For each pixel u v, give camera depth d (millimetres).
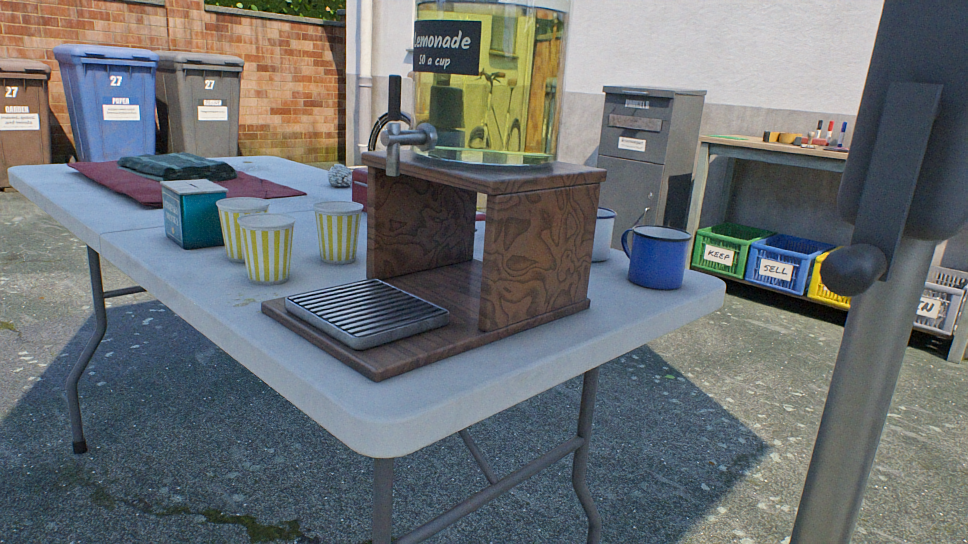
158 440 1740
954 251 2957
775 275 3113
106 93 4598
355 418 546
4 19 4726
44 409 1850
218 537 1403
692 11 3644
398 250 855
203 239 977
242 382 2084
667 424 2008
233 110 5303
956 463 1901
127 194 1235
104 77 4556
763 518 1593
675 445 1892
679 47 3734
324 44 6610
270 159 1918
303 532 1436
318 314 673
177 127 5146
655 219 3535
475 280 873
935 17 338
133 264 920
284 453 1721
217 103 5187
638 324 807
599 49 4116
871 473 1819
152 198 1209
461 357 665
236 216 895
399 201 835
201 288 811
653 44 3846
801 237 3426
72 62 4432
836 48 3161
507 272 694
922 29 343
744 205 3616
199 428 1809
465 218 931
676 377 2340
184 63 4888
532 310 745
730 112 3585
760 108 3466
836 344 2764
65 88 4813
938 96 327
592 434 1920
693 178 3806
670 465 1790
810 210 3371
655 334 848
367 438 546
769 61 3394
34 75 4363
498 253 675
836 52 3164
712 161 3706
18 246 3321
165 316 2565
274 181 1570
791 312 3138
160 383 2041
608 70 4095
